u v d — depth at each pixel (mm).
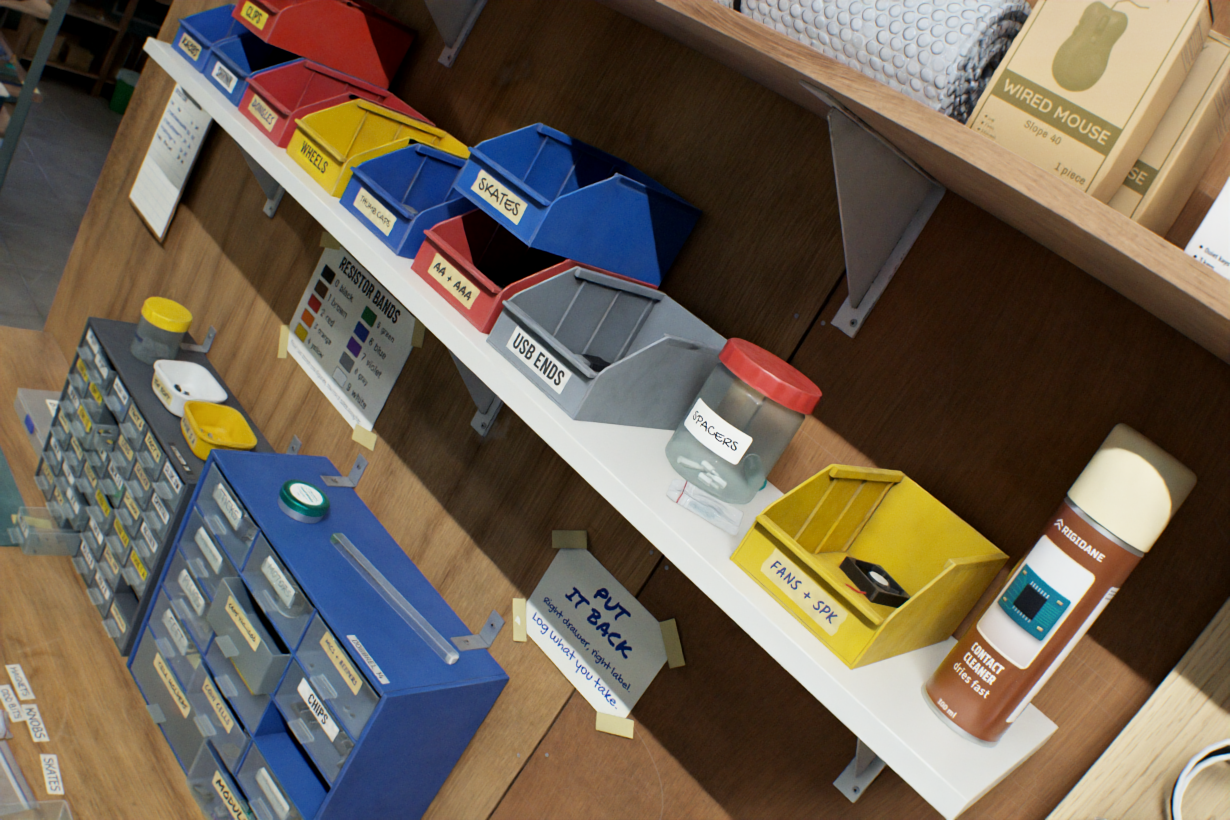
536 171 838
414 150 897
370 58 1075
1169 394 632
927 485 732
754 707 801
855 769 713
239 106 997
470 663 936
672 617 855
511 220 749
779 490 801
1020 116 520
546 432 678
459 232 823
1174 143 517
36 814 865
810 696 773
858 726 530
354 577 960
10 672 996
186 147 1392
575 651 911
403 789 945
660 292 850
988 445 707
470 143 1051
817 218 804
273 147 934
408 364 1078
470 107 1056
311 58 1029
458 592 1008
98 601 1171
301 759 956
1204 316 454
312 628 910
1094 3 496
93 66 6062
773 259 825
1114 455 522
